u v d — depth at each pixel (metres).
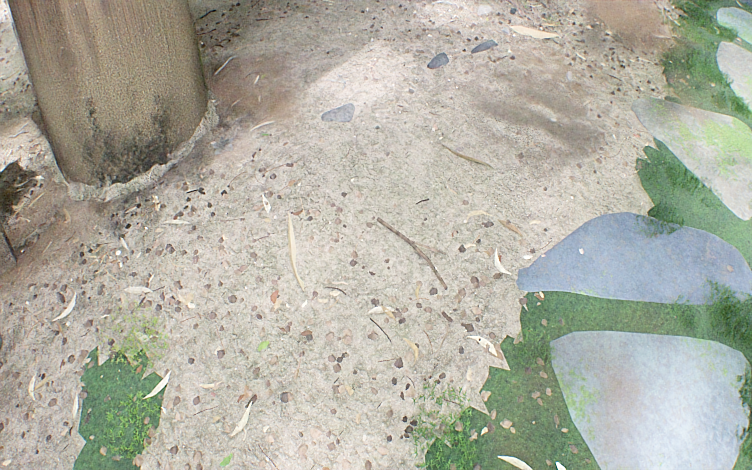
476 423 0.461
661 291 0.550
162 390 0.480
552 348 0.507
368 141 0.729
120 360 0.501
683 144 0.726
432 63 0.858
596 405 0.466
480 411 0.469
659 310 0.534
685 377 0.478
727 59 0.917
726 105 0.800
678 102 0.804
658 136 0.739
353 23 0.969
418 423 0.459
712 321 0.521
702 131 0.750
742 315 0.523
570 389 0.478
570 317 0.533
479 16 1.004
